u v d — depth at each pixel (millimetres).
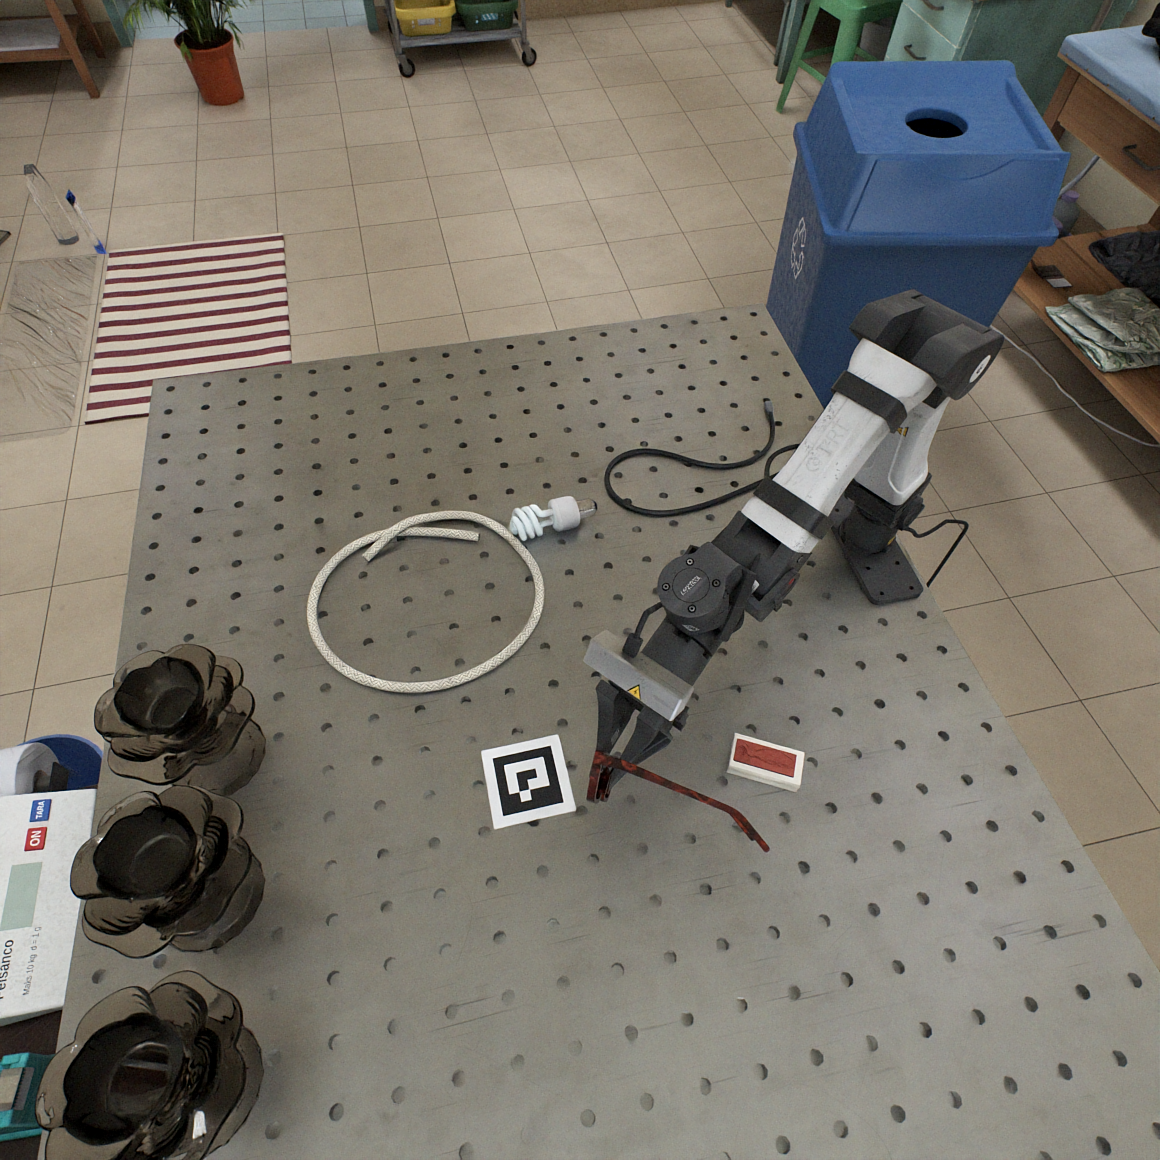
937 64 1908
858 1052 715
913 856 814
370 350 2597
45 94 3537
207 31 3375
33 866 907
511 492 1106
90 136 3345
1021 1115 692
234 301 2725
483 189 3176
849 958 758
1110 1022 733
